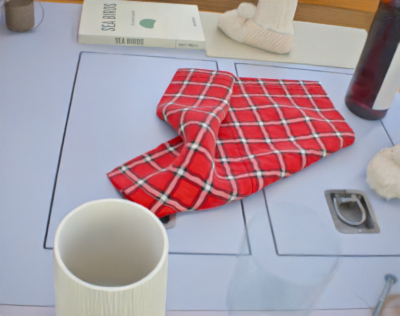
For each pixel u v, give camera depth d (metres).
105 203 0.368
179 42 0.740
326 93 0.707
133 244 0.396
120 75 0.675
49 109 0.603
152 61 0.711
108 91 0.645
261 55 0.763
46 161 0.539
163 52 0.733
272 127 0.623
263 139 0.604
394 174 0.555
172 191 0.507
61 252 0.353
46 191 0.508
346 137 0.620
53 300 0.420
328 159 0.608
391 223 0.543
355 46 0.835
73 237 0.369
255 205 0.535
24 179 0.515
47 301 0.418
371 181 0.567
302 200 0.550
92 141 0.572
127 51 0.722
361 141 0.644
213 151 0.538
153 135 0.594
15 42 0.703
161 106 0.615
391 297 0.468
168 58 0.723
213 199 0.511
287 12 0.728
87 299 0.321
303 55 0.783
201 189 0.507
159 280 0.338
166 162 0.554
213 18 0.829
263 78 0.711
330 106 0.684
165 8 0.806
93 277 0.423
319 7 1.146
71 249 0.374
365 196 0.568
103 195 0.515
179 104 0.615
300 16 1.160
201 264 0.470
